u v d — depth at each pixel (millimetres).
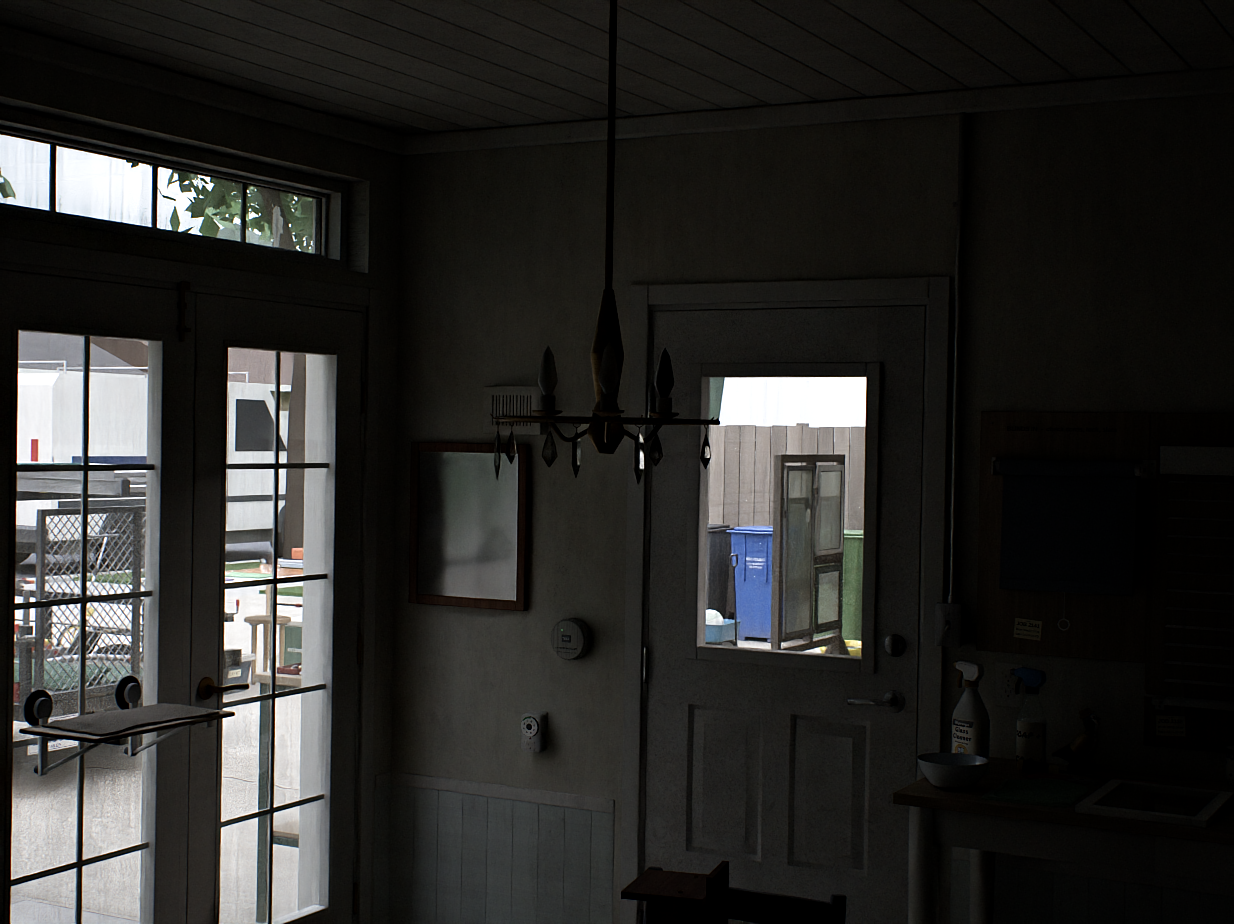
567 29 4000
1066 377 4496
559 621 5177
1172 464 4250
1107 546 4394
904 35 4003
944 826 4074
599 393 2671
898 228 4708
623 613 5109
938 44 4088
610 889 5132
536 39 4106
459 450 5348
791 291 4839
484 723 5339
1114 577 4382
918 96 4644
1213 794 4090
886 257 4724
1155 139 4389
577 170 5176
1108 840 3896
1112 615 4430
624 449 5106
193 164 4821
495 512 5295
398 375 5484
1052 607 4502
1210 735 4319
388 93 4789
